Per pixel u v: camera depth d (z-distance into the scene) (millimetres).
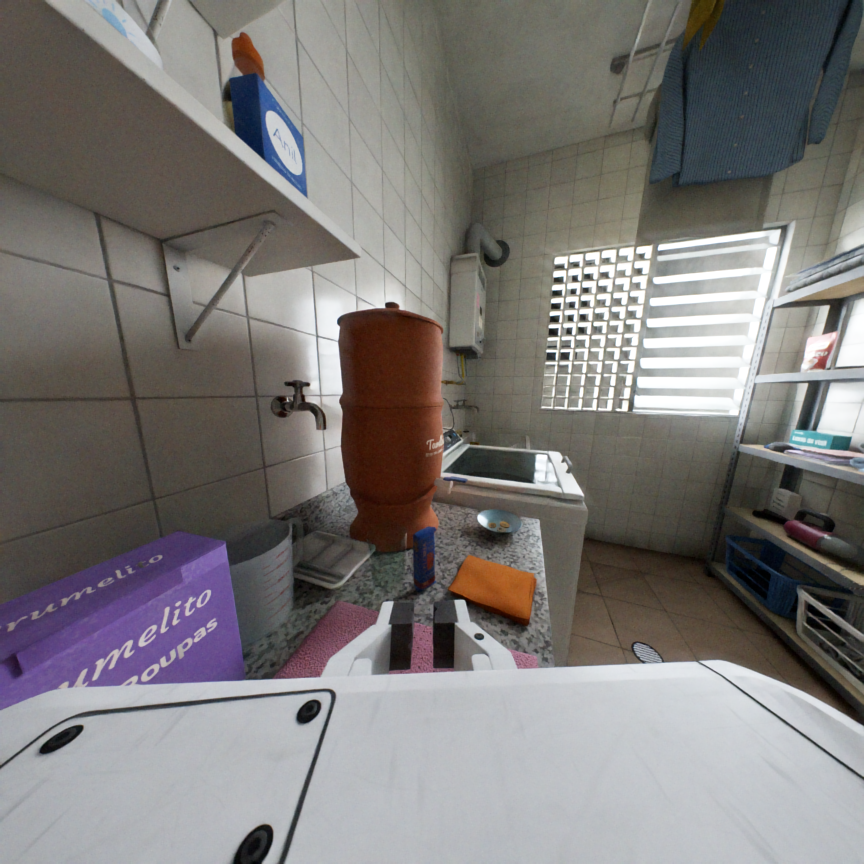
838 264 1033
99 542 298
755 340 1498
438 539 553
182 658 223
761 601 1254
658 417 1672
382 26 718
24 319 244
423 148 1017
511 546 534
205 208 266
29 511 254
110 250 290
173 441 355
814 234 1324
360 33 639
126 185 238
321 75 541
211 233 304
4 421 238
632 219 1547
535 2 1008
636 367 1689
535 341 1831
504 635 338
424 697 58
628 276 1624
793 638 1077
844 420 1189
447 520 635
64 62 147
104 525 301
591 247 1635
